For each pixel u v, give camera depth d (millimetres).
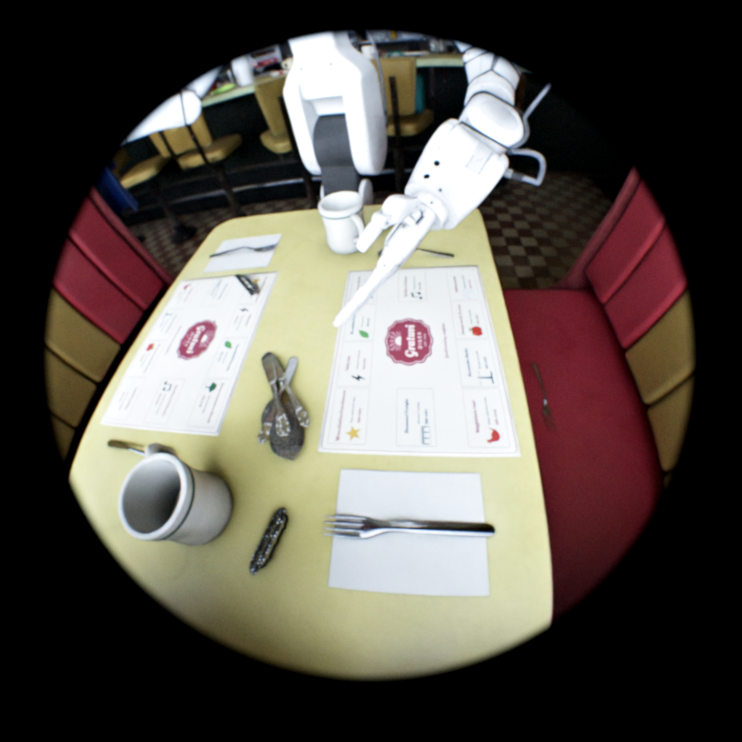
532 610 233
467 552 274
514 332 776
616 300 653
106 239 793
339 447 358
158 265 972
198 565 292
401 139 1476
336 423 377
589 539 475
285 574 282
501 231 1803
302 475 343
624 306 624
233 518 321
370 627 246
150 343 514
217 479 327
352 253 590
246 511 324
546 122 1702
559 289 854
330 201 565
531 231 1774
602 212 1846
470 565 267
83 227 706
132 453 384
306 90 573
